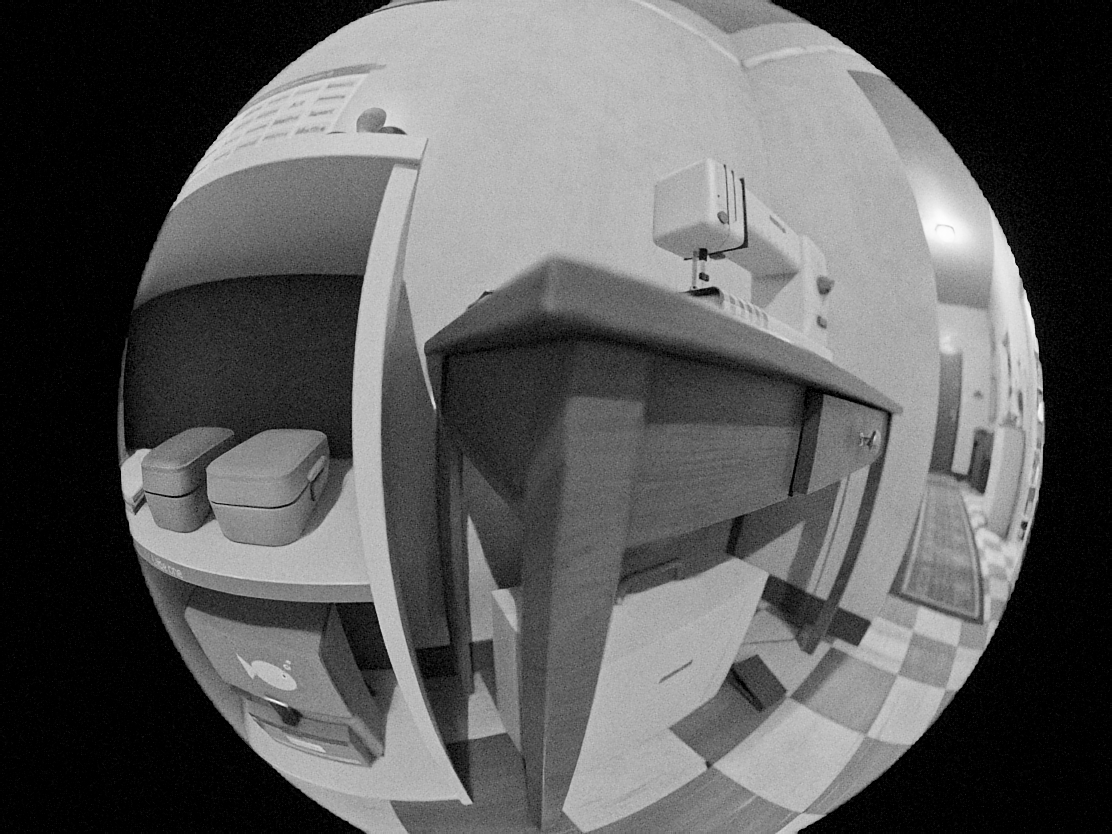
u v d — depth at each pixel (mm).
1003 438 1021
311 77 199
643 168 665
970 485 2302
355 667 354
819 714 445
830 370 219
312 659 228
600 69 544
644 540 186
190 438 183
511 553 661
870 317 720
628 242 680
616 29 516
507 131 495
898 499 646
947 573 829
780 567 975
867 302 721
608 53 537
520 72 460
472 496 602
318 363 409
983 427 2470
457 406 385
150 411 197
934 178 921
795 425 266
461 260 519
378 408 184
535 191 555
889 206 563
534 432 165
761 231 418
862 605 683
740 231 381
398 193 162
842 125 578
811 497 906
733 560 608
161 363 210
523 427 199
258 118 168
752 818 192
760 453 238
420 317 504
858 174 620
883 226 609
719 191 352
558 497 143
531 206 559
